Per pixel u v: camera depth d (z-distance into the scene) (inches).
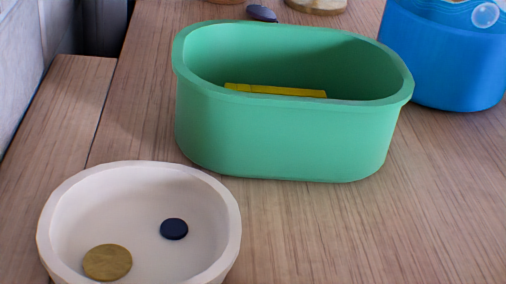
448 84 17.04
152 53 18.69
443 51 16.59
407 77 13.98
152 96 16.44
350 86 16.40
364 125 13.02
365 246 12.32
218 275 10.10
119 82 16.88
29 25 14.74
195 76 12.74
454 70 16.78
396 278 11.64
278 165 13.46
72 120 14.95
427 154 15.62
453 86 17.05
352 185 14.06
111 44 20.51
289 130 12.93
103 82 16.77
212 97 12.58
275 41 15.85
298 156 13.35
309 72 16.45
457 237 12.92
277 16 22.64
